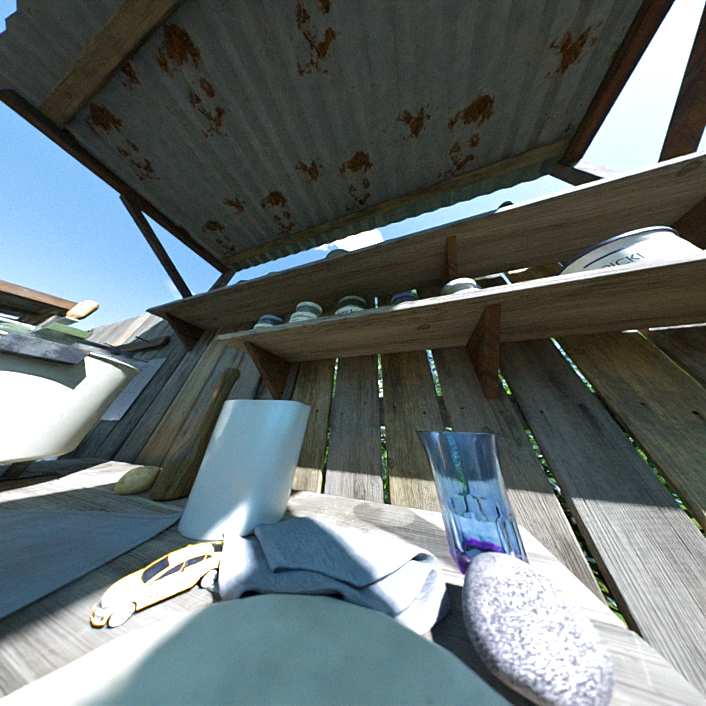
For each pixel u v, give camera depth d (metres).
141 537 0.183
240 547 0.152
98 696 0.065
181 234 0.942
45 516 0.217
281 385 0.515
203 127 0.637
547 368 0.358
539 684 0.073
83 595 0.123
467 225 0.399
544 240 0.425
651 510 0.233
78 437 0.364
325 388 0.493
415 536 0.203
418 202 0.830
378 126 0.631
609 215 0.373
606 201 0.350
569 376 0.340
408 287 0.578
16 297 1.981
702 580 0.199
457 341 0.404
